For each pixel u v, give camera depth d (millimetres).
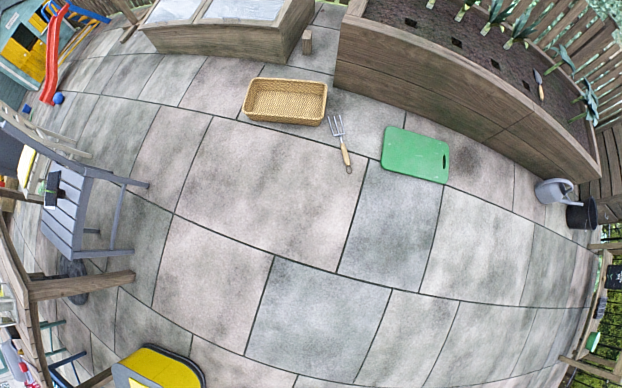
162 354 794
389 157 1034
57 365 441
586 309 783
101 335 831
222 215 1008
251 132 1091
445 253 968
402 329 896
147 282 931
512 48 782
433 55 687
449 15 804
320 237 990
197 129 1098
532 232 975
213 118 1111
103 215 999
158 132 1100
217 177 1045
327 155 1066
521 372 752
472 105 842
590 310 1738
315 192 1030
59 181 576
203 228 996
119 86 1195
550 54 744
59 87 1277
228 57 1200
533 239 968
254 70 1172
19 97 1269
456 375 813
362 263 965
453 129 1090
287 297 935
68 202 558
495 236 979
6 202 850
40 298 309
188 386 676
